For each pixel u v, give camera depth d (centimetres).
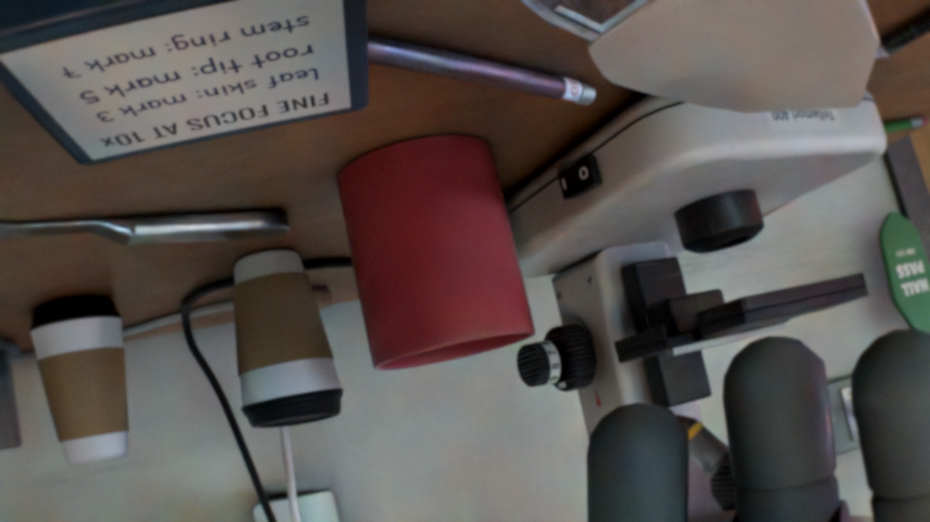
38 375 73.9
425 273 37.9
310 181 41.8
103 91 19.5
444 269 37.9
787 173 42.2
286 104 23.1
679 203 43.8
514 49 31.9
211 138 24.2
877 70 42.8
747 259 90.5
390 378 80.3
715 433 85.2
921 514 8.1
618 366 51.3
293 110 23.6
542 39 31.5
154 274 52.1
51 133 21.1
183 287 57.3
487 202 39.7
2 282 45.7
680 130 36.6
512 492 80.0
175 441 75.1
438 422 80.2
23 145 29.5
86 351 52.1
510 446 81.0
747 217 43.3
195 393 76.5
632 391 51.0
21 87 18.2
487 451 80.4
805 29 17.0
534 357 51.0
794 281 91.1
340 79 22.3
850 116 40.6
